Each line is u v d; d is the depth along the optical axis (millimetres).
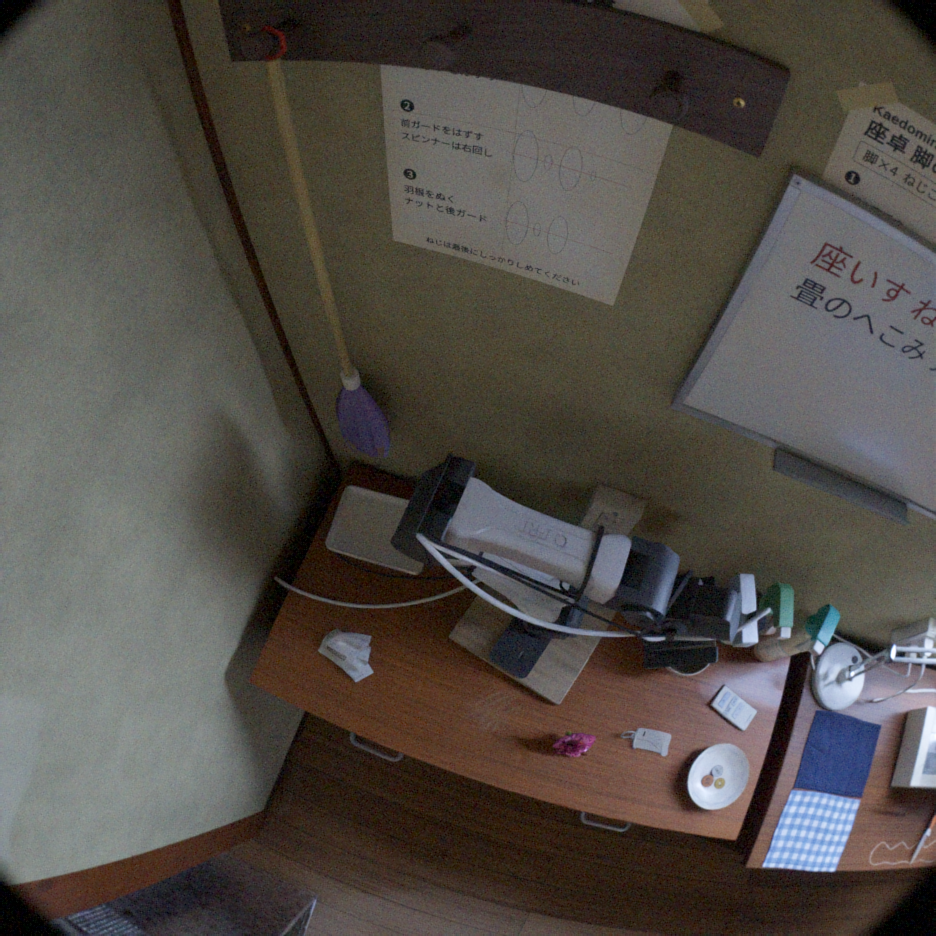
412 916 1215
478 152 387
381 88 357
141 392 502
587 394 611
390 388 762
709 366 482
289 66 354
